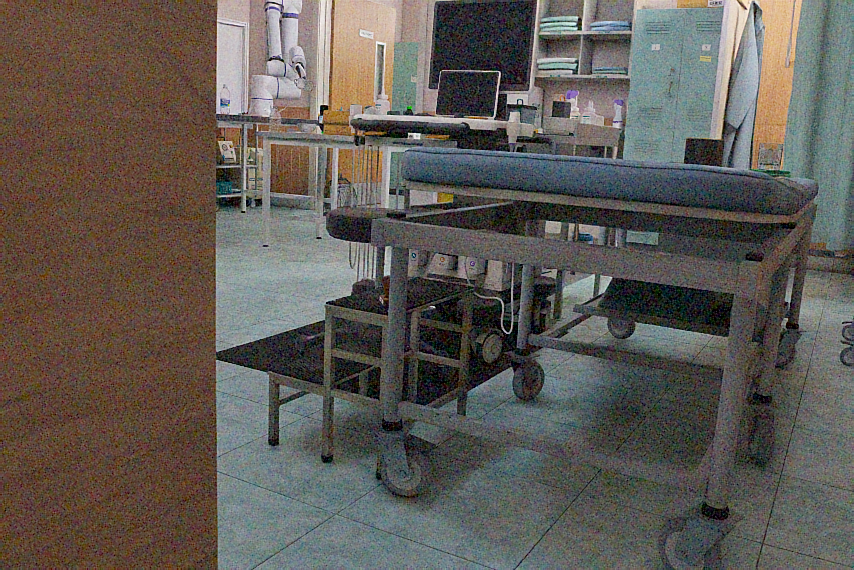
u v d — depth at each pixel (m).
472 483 1.771
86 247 0.185
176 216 0.209
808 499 1.765
